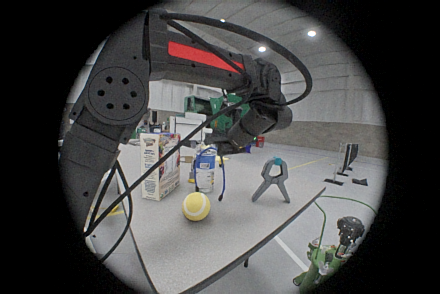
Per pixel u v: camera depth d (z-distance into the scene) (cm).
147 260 21.3
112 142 13.3
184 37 15.6
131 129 14.0
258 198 48.3
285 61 1401.3
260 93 26.0
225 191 52.1
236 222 34.4
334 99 1117.4
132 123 13.8
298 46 1263.2
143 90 12.9
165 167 43.7
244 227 32.7
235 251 25.3
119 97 11.8
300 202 46.6
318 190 58.0
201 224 32.7
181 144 19.5
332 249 66.3
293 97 1388.0
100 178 13.2
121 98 11.9
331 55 1079.5
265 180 44.4
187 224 32.2
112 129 13.3
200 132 395.8
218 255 24.2
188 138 19.8
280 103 26.0
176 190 49.9
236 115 35.5
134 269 26.7
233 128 32.9
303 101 1320.0
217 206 41.4
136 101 12.7
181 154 118.6
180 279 18.8
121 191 44.6
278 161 43.1
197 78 19.3
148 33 13.2
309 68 1243.1
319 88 1196.6
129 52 11.4
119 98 11.8
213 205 41.8
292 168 418.0
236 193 51.1
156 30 12.2
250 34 10.1
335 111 1120.8
